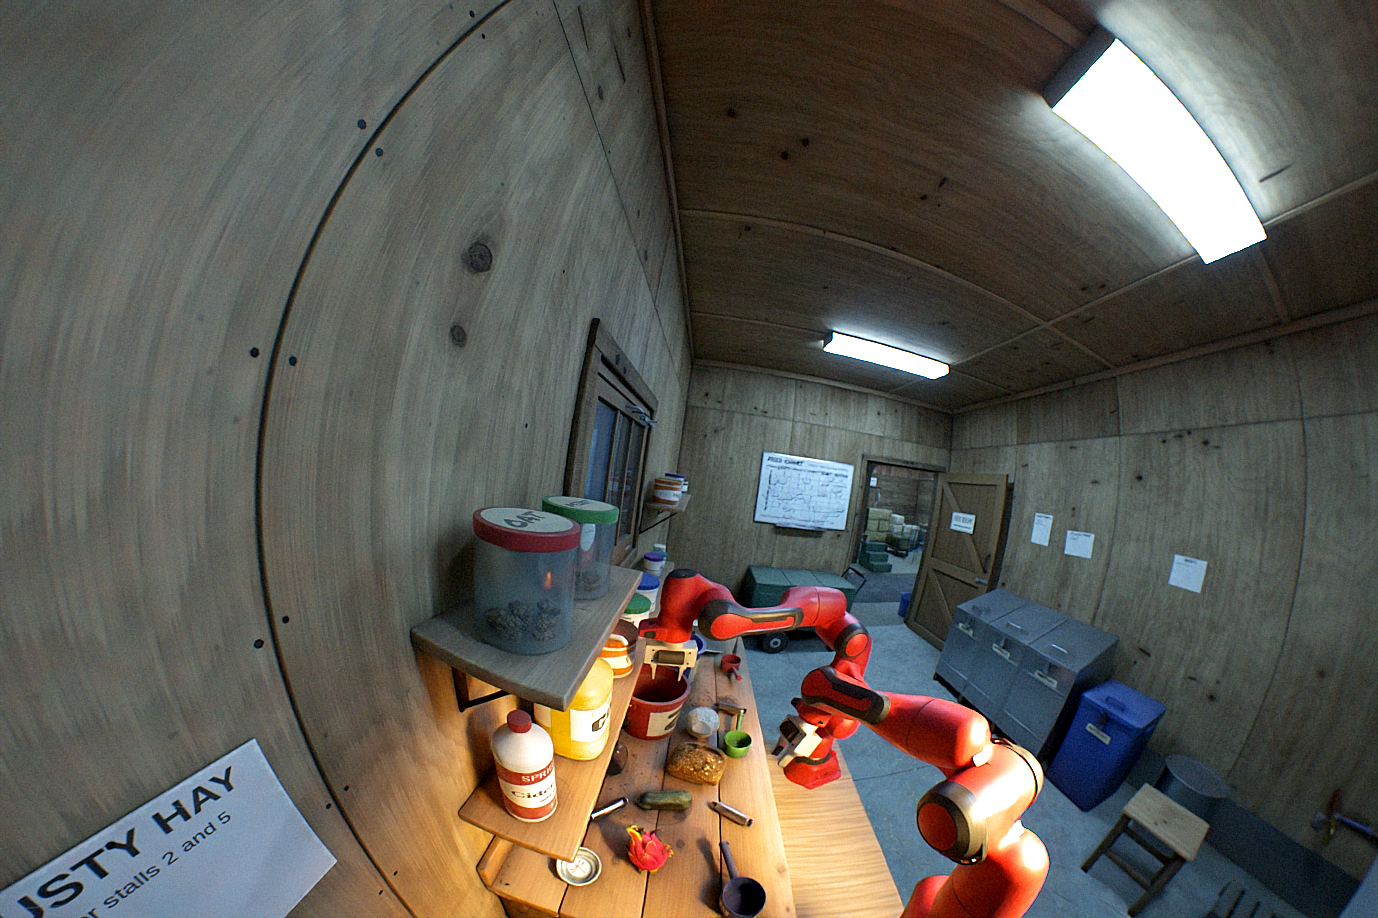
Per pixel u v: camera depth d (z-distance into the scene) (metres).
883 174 0.833
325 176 0.095
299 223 0.094
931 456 3.538
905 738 0.314
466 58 0.141
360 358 0.186
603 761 0.452
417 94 0.124
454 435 0.338
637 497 1.612
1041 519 1.845
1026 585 1.846
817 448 3.653
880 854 0.372
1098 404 1.294
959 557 2.824
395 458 0.246
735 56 0.515
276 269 0.090
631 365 1.067
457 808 0.242
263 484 0.107
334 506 0.173
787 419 3.692
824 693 0.512
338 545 0.174
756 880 0.292
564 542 0.322
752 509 3.670
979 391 2.644
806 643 3.165
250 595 0.088
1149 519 0.780
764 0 0.323
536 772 0.284
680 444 3.757
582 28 0.253
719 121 0.790
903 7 0.233
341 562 0.176
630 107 0.549
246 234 0.062
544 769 0.295
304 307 0.121
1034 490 1.993
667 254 1.407
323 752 0.103
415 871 0.121
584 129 0.412
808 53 0.454
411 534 0.271
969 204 0.772
